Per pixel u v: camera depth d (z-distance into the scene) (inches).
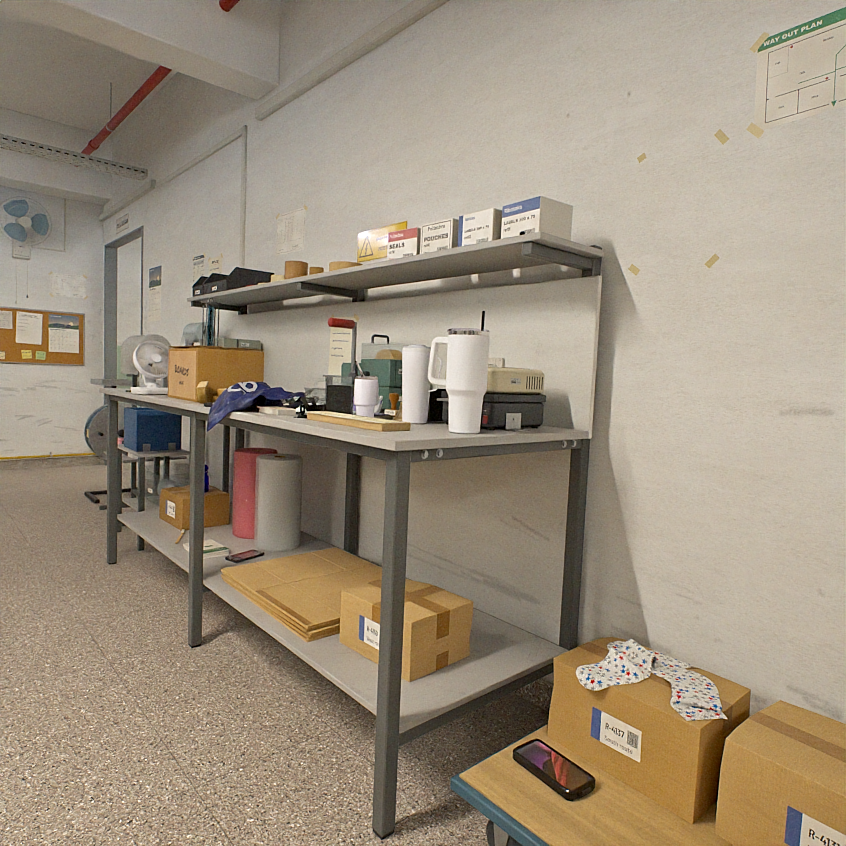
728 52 57.22
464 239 69.12
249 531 108.38
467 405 55.72
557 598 73.17
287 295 110.97
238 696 74.33
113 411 118.51
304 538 110.20
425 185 90.20
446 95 86.48
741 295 56.68
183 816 54.20
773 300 54.61
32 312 217.71
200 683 76.99
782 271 54.02
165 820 53.63
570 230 63.72
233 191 141.45
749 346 56.21
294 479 102.54
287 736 66.67
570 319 67.51
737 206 56.82
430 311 85.23
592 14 68.26
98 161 168.30
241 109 137.51
